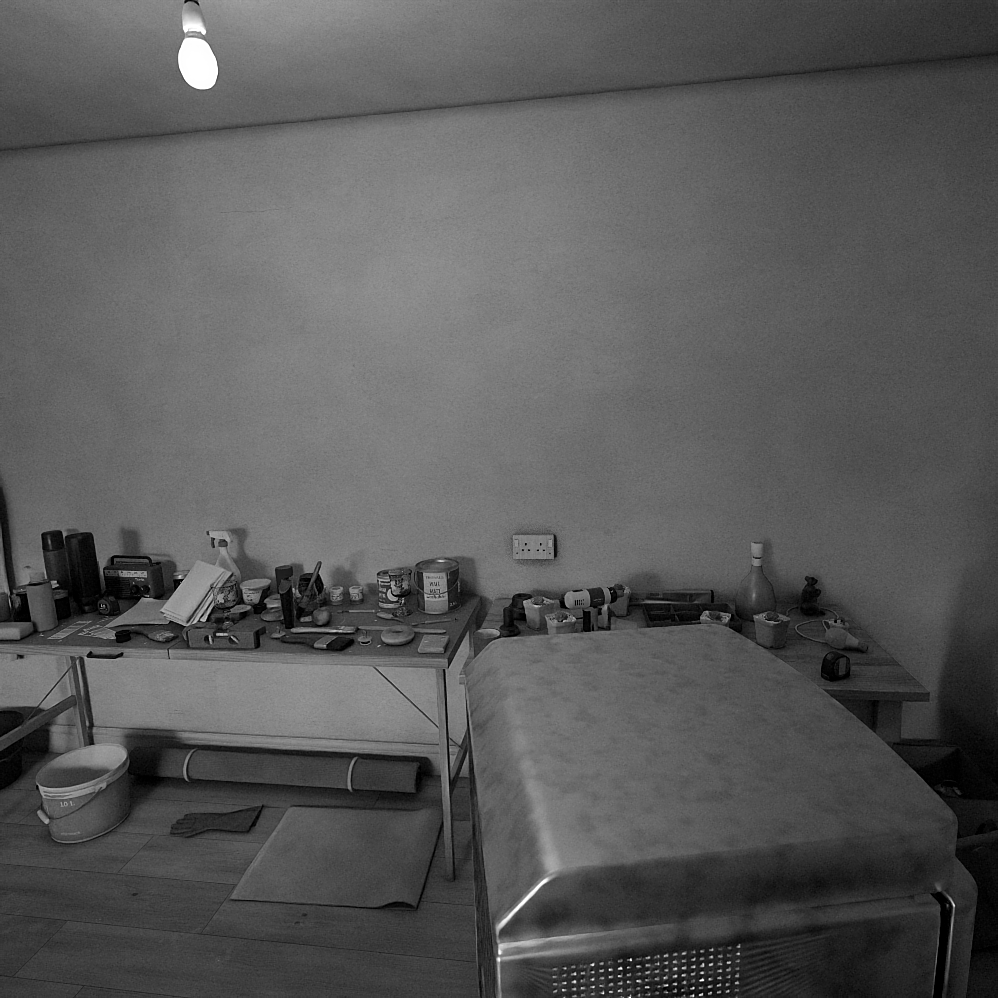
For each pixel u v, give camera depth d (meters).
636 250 2.141
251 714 2.678
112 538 2.623
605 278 2.171
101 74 1.852
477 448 2.339
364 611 2.267
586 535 2.338
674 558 2.307
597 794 0.891
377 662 1.901
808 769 0.933
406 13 1.598
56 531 2.514
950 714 2.266
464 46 1.762
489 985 1.116
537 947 0.759
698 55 1.851
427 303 2.271
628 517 2.305
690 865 0.770
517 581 2.407
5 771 2.579
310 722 2.644
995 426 2.081
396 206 2.227
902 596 2.218
